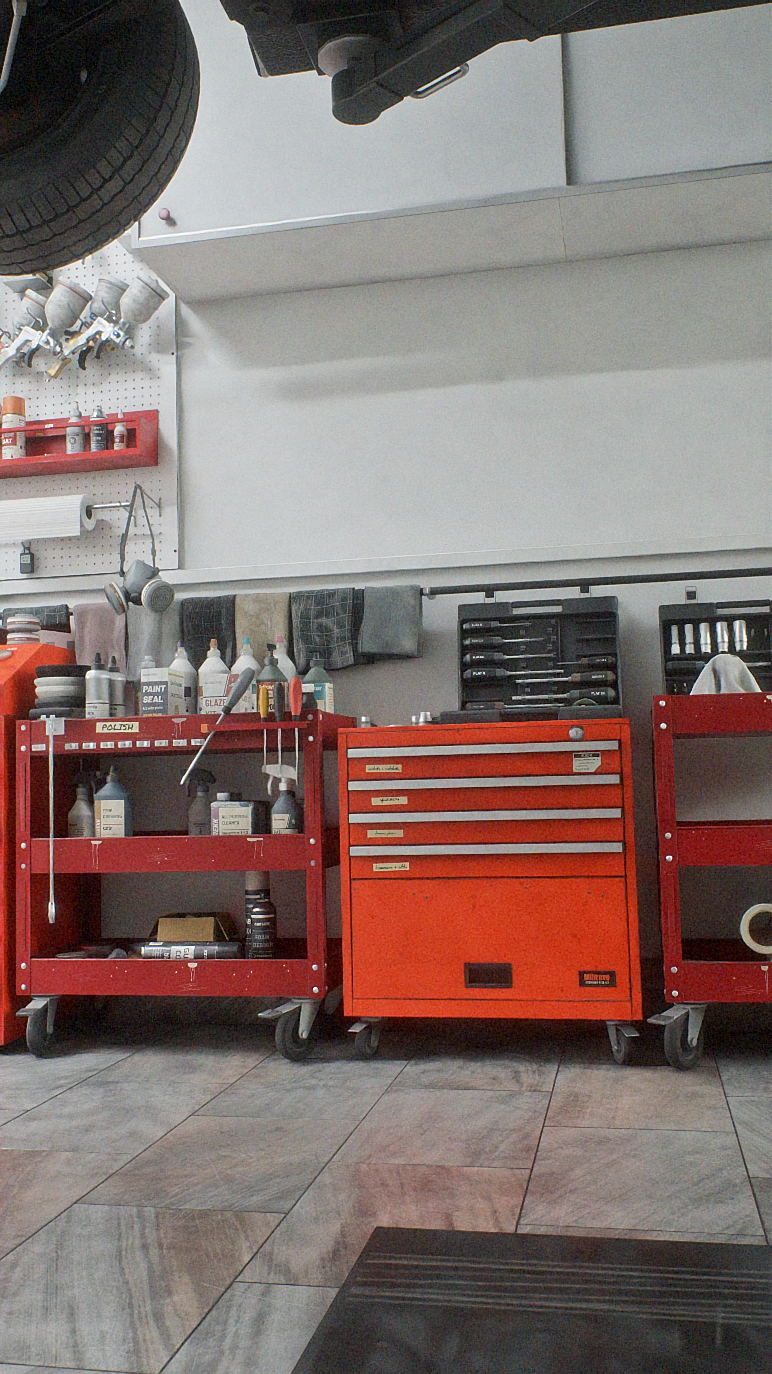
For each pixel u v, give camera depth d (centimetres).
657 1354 128.3
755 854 260.5
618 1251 156.6
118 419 329.1
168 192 307.8
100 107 187.3
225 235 302.7
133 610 330.3
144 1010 330.0
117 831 294.6
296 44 194.1
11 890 298.0
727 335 312.5
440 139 294.1
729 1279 147.0
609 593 313.8
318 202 299.3
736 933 301.3
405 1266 153.5
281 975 280.7
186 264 317.7
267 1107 239.6
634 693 310.6
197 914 309.3
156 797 334.8
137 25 189.0
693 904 303.9
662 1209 177.1
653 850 306.8
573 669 310.9
